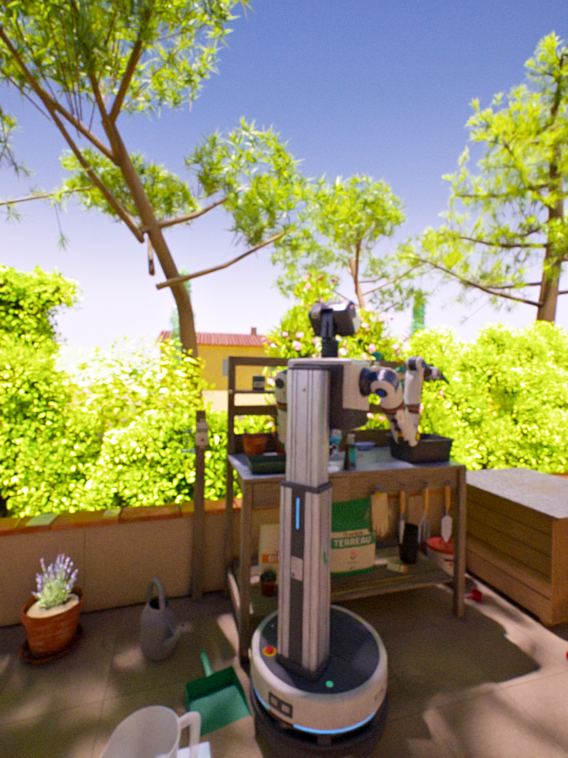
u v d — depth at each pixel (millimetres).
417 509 2669
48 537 1984
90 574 2048
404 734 1394
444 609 2124
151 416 2779
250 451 2054
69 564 2016
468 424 3595
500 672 1693
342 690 1264
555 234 5219
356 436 2445
